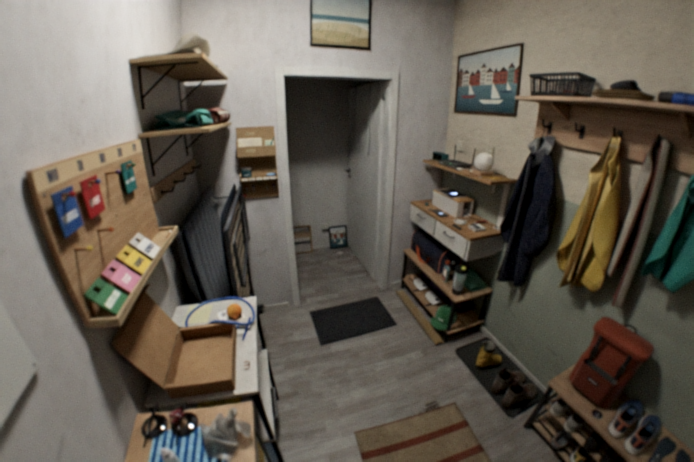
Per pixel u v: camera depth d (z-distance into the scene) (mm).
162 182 1138
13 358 278
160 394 723
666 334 837
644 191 863
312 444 1276
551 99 1140
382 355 1907
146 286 840
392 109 2091
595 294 1200
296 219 3270
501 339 1888
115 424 515
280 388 1617
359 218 3050
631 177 1001
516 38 1494
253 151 1798
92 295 533
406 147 2258
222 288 1642
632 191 1002
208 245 1496
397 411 1479
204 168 1808
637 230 990
